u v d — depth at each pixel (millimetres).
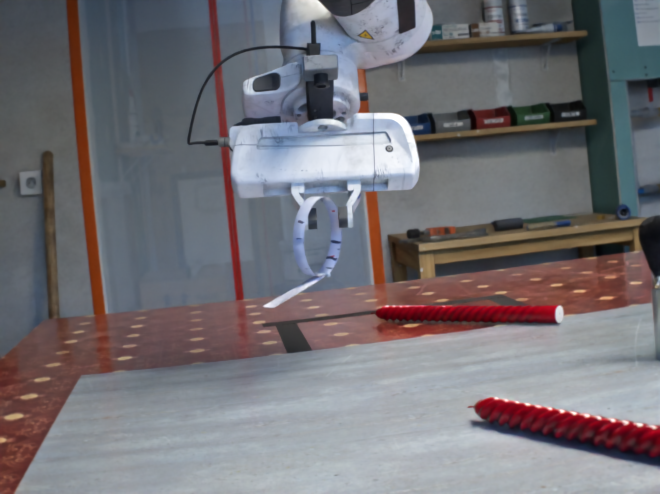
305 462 667
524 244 2871
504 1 3404
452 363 957
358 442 706
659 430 576
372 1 984
